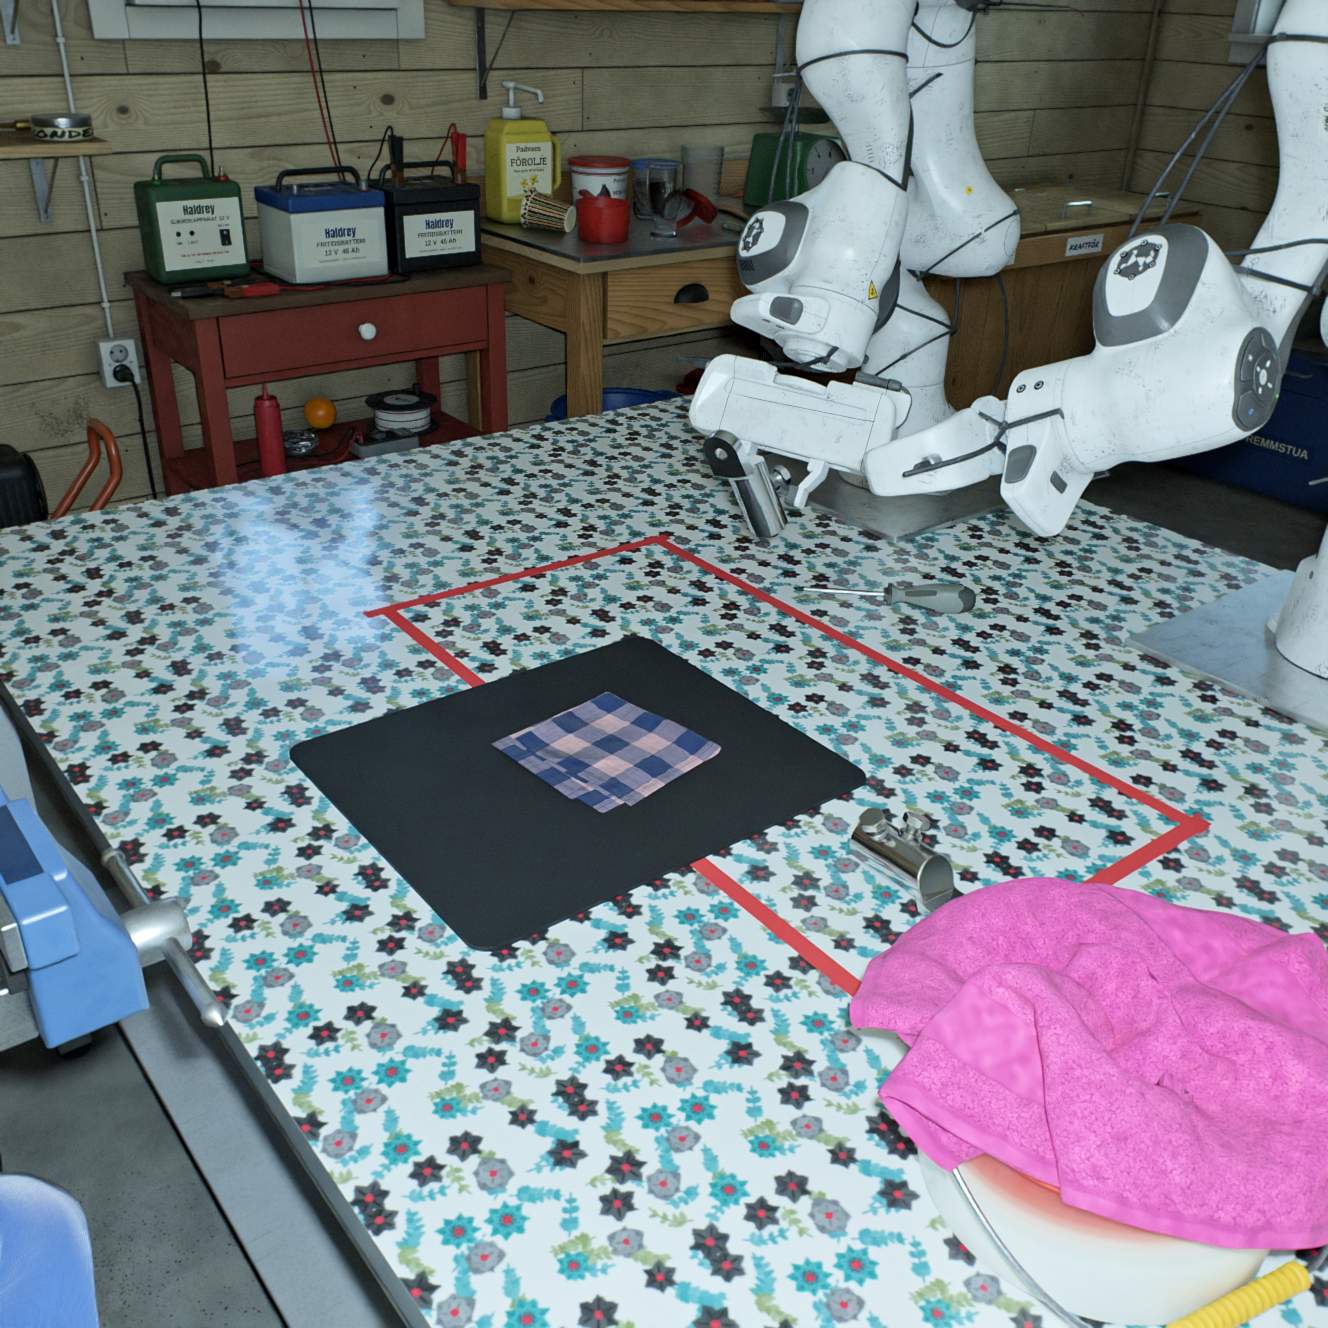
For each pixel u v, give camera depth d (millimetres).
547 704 1216
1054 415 965
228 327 2534
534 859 1004
